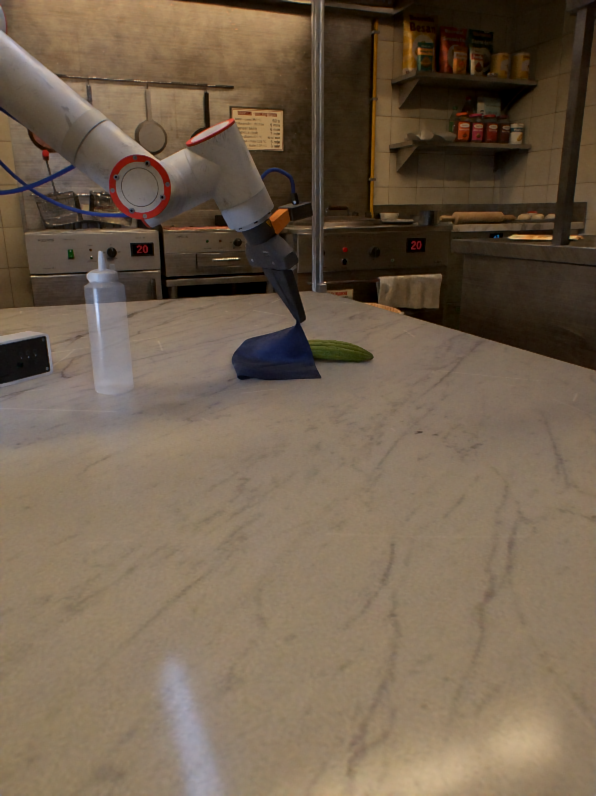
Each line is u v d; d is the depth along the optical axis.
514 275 1.418
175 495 0.579
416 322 1.457
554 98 3.592
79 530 0.517
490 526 0.516
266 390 0.916
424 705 0.330
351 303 1.767
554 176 3.660
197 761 0.298
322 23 1.804
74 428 0.762
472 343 1.223
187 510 0.549
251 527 0.519
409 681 0.347
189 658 0.367
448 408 0.824
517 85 3.686
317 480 0.608
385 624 0.395
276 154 3.484
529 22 3.700
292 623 0.397
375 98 3.579
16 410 0.834
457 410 0.815
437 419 0.781
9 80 0.747
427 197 3.924
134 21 3.042
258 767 0.295
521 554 0.474
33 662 0.365
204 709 0.329
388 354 1.137
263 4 3.246
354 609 0.411
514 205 3.965
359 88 3.564
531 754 0.300
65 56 2.971
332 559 0.470
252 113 3.369
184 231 2.686
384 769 0.293
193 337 1.309
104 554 0.480
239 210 0.907
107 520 0.533
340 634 0.386
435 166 3.886
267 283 2.933
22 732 0.316
